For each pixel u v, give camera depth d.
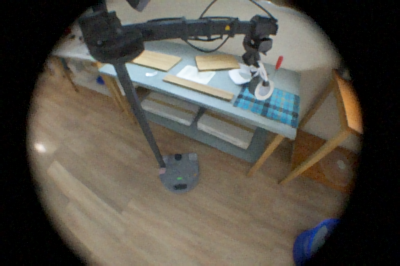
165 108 1.512
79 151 1.529
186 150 1.527
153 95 1.638
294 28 0.872
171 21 0.394
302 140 1.295
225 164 1.430
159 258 0.987
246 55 0.578
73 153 1.513
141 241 1.053
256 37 0.477
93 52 0.323
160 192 1.280
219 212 1.179
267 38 0.483
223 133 1.285
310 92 1.140
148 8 1.231
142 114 0.717
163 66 1.083
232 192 1.272
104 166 1.426
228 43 1.183
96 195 1.255
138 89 2.149
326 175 1.087
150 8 1.224
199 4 1.039
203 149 1.532
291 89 0.941
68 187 1.288
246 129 1.300
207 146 1.554
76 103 2.012
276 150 1.514
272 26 0.412
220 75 1.029
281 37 0.961
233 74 0.991
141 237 1.070
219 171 1.388
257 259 0.968
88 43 0.316
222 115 1.403
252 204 1.208
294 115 0.797
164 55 1.193
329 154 1.201
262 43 0.469
